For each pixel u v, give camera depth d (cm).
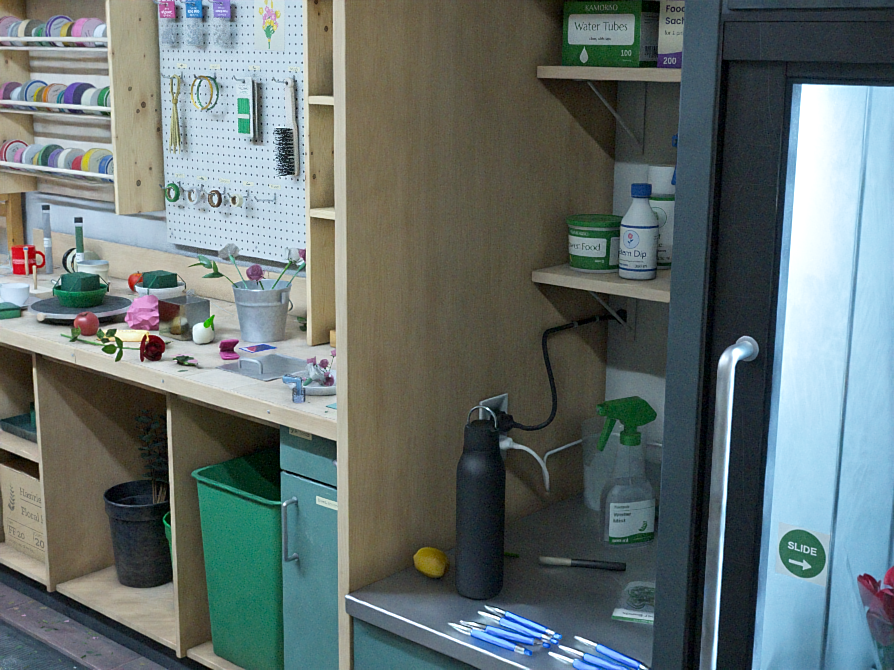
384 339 185.8
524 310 210.6
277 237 376.4
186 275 409.9
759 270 137.1
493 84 195.6
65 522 377.0
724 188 138.2
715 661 143.7
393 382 188.8
